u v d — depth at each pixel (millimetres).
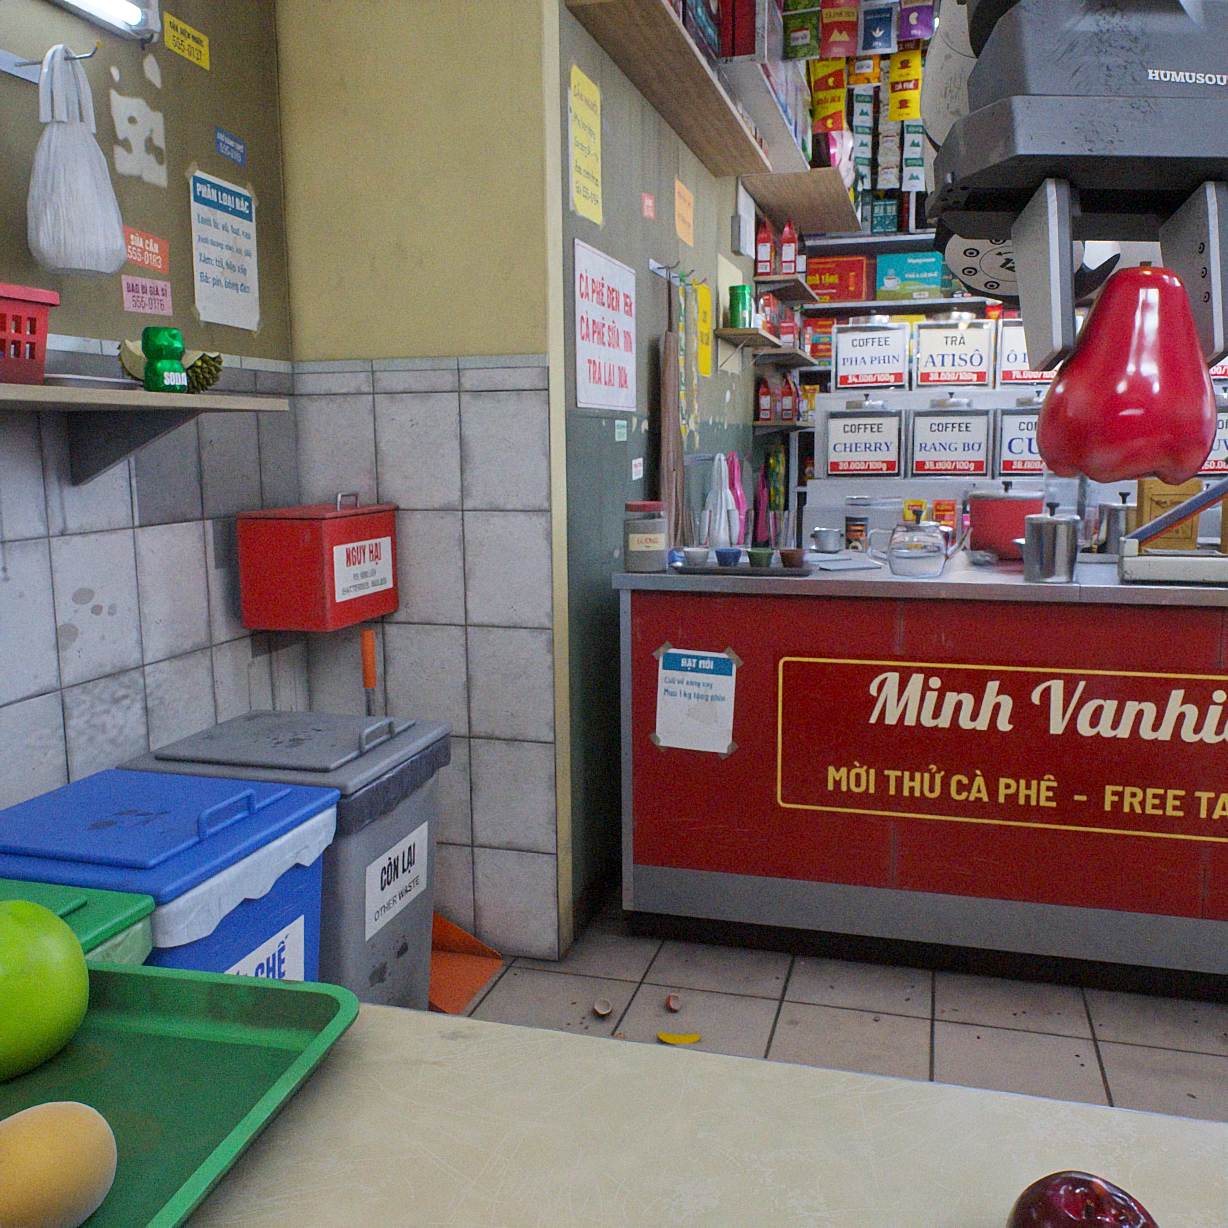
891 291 5454
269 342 2397
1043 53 386
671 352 3158
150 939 1322
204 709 2212
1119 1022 2225
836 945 2506
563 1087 574
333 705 2567
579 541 2546
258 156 2338
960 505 4098
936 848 2374
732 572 2403
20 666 1763
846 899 2441
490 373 2350
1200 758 2207
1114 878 2284
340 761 1827
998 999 2320
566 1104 559
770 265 4725
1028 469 4029
